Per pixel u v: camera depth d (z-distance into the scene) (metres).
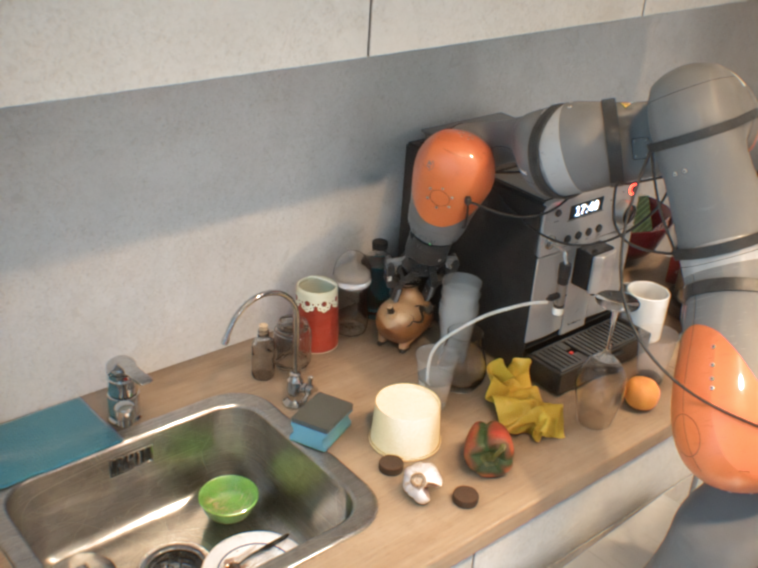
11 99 0.982
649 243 2.050
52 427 1.473
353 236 1.822
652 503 1.644
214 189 1.569
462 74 1.841
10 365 1.454
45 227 1.402
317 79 1.618
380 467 1.431
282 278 1.746
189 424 1.526
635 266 2.135
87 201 1.429
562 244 1.613
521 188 1.596
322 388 1.622
